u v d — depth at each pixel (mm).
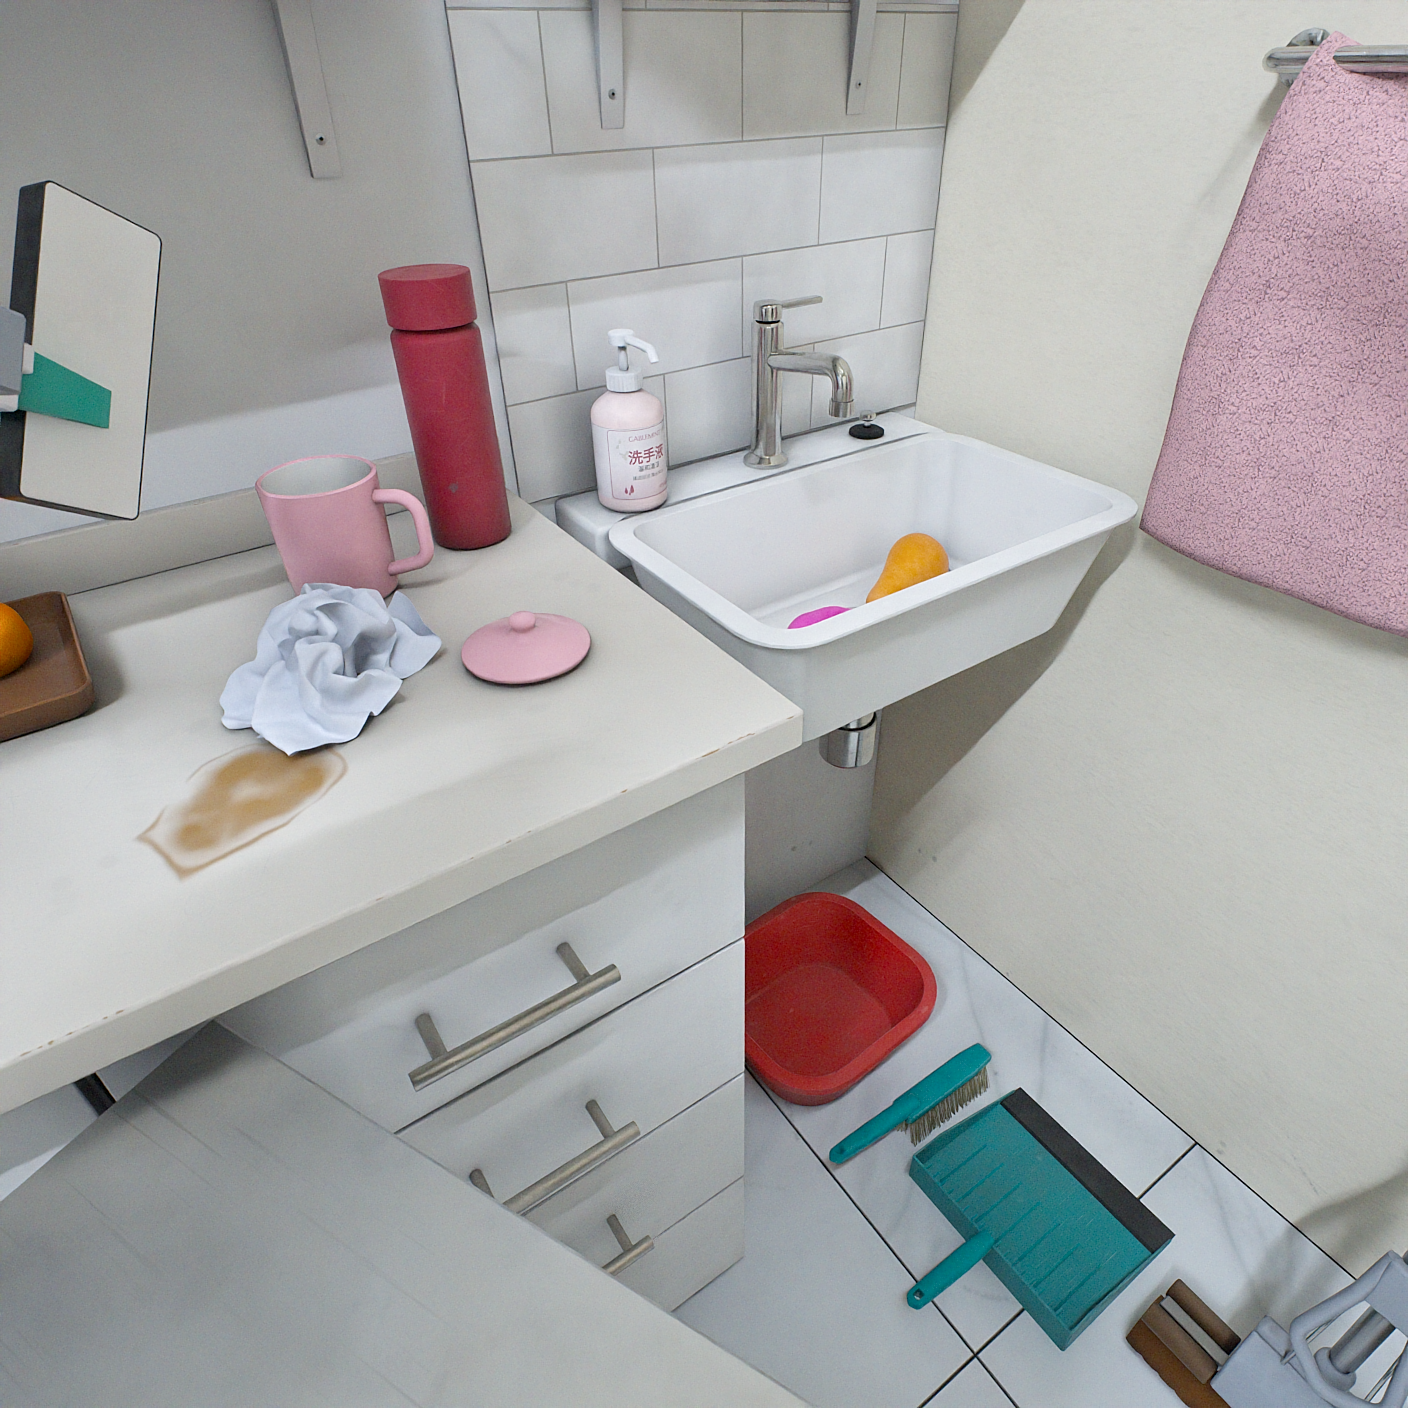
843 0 857
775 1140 1215
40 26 567
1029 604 893
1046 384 997
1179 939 1108
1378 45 618
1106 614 1035
